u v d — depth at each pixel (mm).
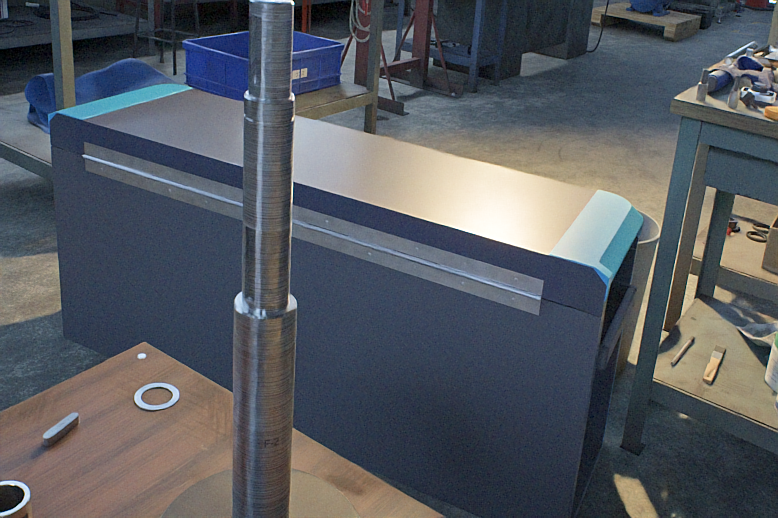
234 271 1762
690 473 1828
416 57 4755
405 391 1641
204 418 784
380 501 705
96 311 1994
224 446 751
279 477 557
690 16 7687
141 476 705
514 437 1555
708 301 2183
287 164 494
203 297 1823
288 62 477
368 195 1603
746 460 1891
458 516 1635
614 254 1487
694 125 1632
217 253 1771
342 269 1634
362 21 4243
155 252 1854
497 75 5014
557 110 4638
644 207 3346
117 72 3054
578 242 1485
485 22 5084
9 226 2620
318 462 743
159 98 2066
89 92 2936
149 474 708
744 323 2089
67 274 2007
